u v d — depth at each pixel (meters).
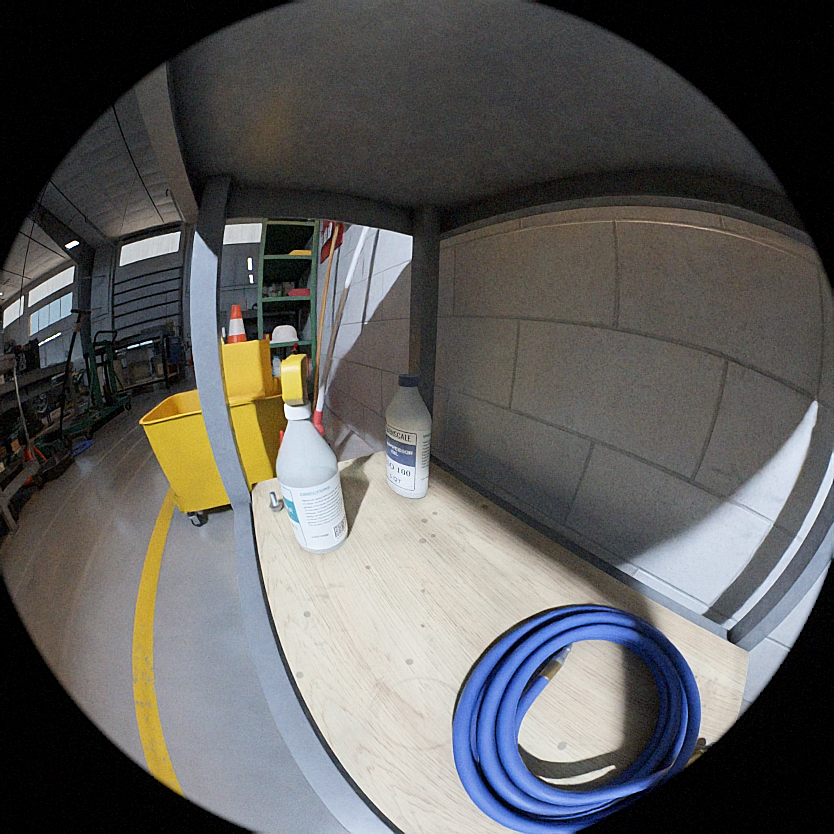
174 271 5.925
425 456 0.441
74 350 3.313
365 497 0.471
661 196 0.119
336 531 0.329
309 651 0.182
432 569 0.315
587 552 0.333
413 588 0.284
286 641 0.187
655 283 0.217
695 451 0.211
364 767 0.062
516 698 0.115
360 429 1.316
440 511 0.439
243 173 0.219
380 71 0.071
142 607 0.242
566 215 0.294
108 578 0.235
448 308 0.617
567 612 0.210
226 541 0.561
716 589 0.131
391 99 0.123
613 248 0.253
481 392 0.587
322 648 0.189
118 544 0.360
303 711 0.118
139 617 0.212
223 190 0.215
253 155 0.181
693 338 0.190
